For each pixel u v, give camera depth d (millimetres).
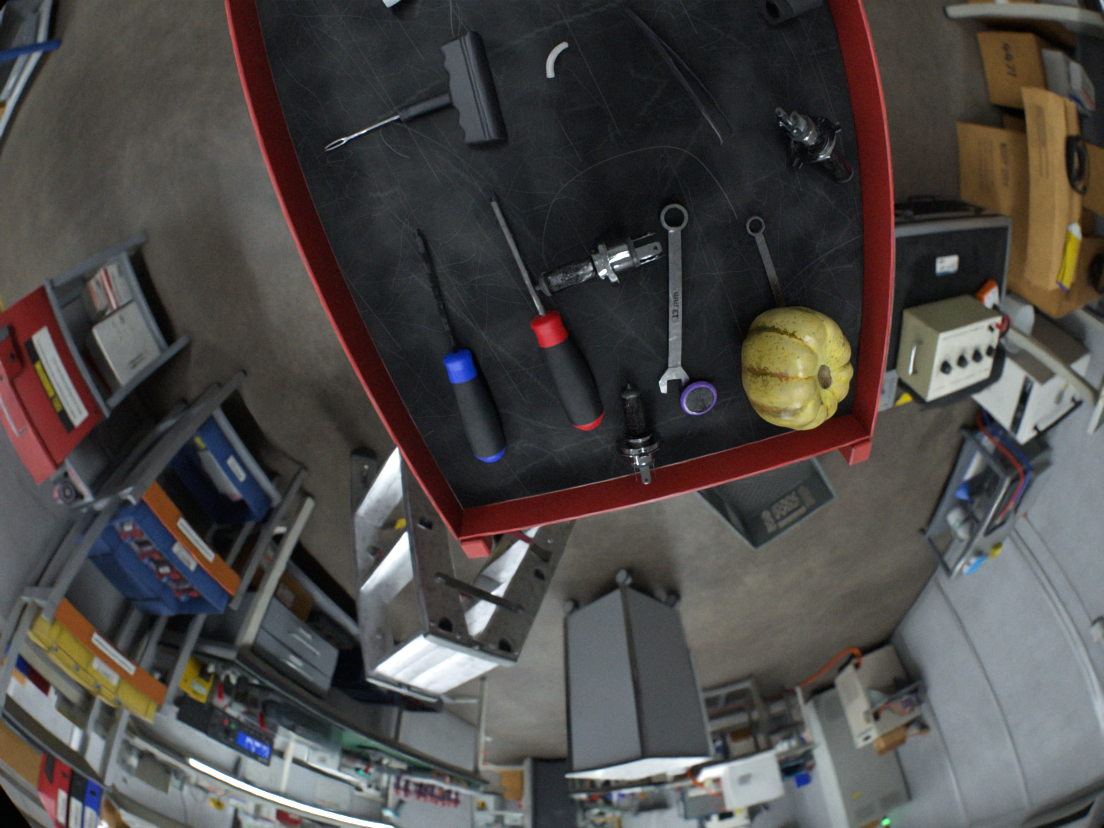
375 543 1172
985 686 1443
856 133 245
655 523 1674
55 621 353
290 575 1552
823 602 2248
